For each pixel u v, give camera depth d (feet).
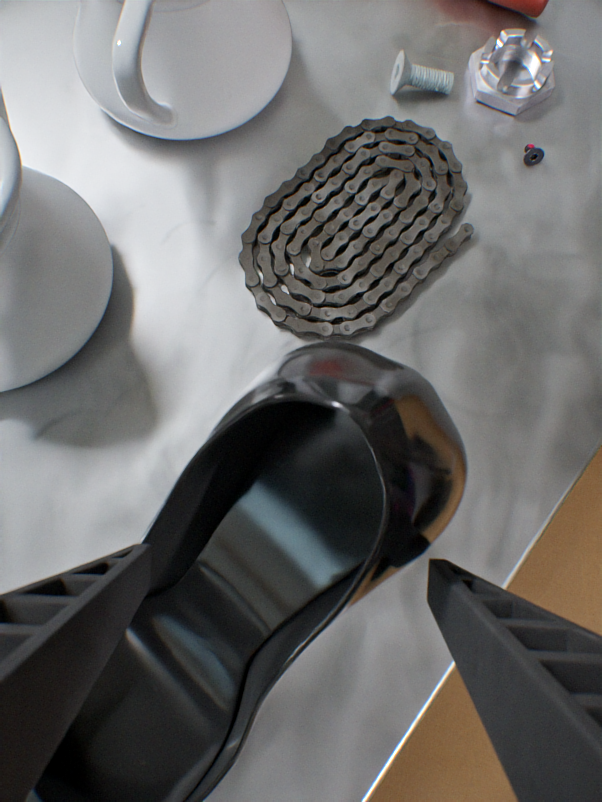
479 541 1.029
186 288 1.155
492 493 1.051
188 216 1.198
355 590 0.404
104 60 1.129
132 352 1.118
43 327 0.997
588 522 1.430
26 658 0.272
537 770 0.271
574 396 1.101
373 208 1.179
